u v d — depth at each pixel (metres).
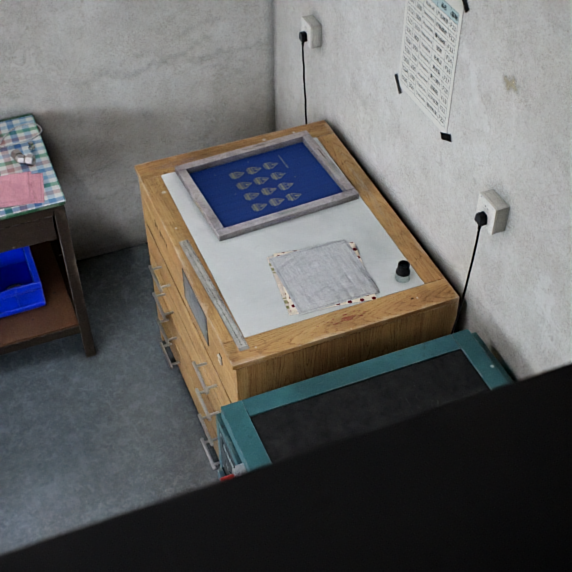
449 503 0.689
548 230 2.388
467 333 2.732
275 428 2.503
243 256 3.014
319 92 3.608
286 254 3.012
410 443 0.727
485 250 2.724
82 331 3.791
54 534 3.323
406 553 0.661
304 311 2.837
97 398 3.748
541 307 2.521
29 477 3.490
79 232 4.208
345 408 2.548
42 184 3.399
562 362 2.497
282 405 2.555
